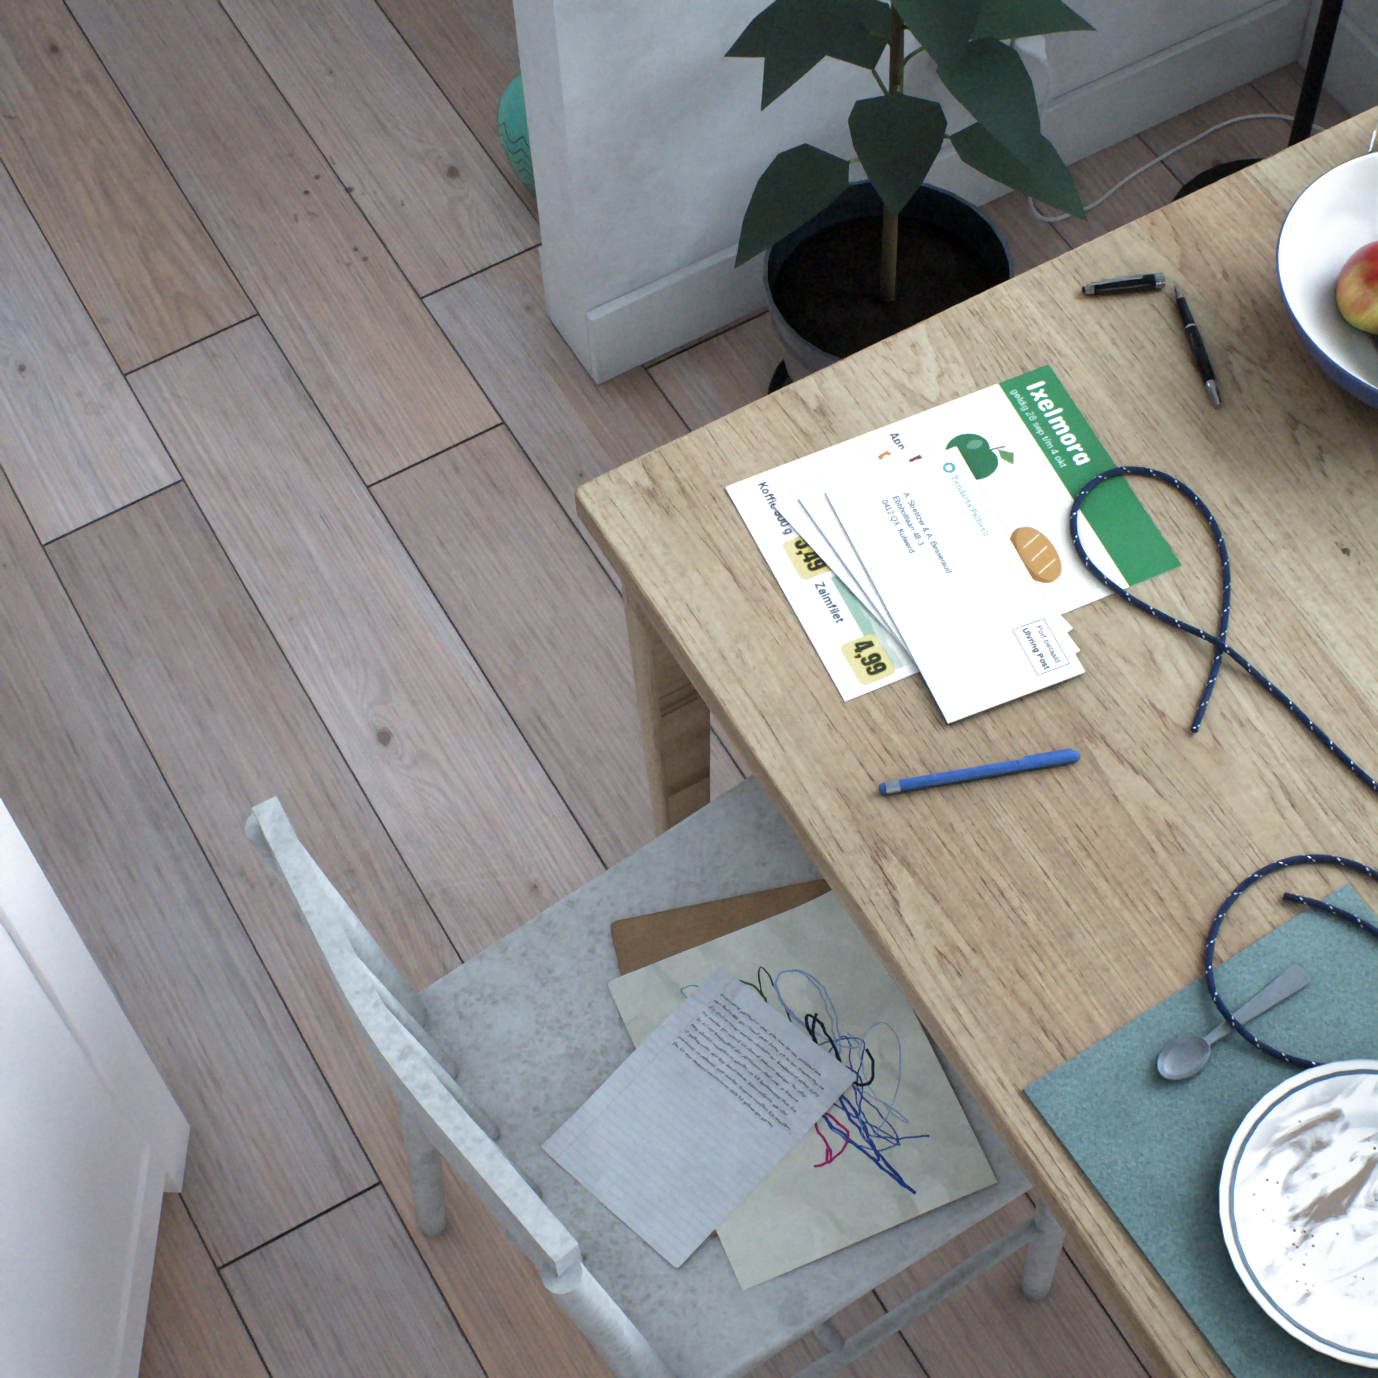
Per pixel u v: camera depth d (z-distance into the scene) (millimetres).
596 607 2726
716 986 1991
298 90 3144
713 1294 1867
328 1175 2402
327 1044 2472
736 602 1834
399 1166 2404
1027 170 2380
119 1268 2198
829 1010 1978
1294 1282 1542
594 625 2714
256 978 2512
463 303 2953
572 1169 1921
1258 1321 1542
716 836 2066
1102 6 2836
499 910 2542
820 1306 1859
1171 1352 1537
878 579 1833
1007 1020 1657
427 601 2738
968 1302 2315
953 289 2669
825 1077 1946
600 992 1998
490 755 2636
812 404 1925
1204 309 1961
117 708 2681
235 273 2991
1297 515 1857
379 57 3169
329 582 2755
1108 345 1945
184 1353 2315
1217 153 3038
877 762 1761
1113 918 1692
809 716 1782
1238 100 3083
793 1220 1890
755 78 2620
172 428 2873
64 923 2000
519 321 2936
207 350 2931
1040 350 1945
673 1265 1876
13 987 1890
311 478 2829
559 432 2850
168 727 2667
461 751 2639
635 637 2037
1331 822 1724
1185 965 1672
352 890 2559
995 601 1820
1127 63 2951
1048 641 1801
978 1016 1659
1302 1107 1599
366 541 2782
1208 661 1794
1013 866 1715
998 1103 1627
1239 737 1761
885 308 2657
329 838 2591
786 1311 1858
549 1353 2304
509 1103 1952
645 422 2853
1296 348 1938
